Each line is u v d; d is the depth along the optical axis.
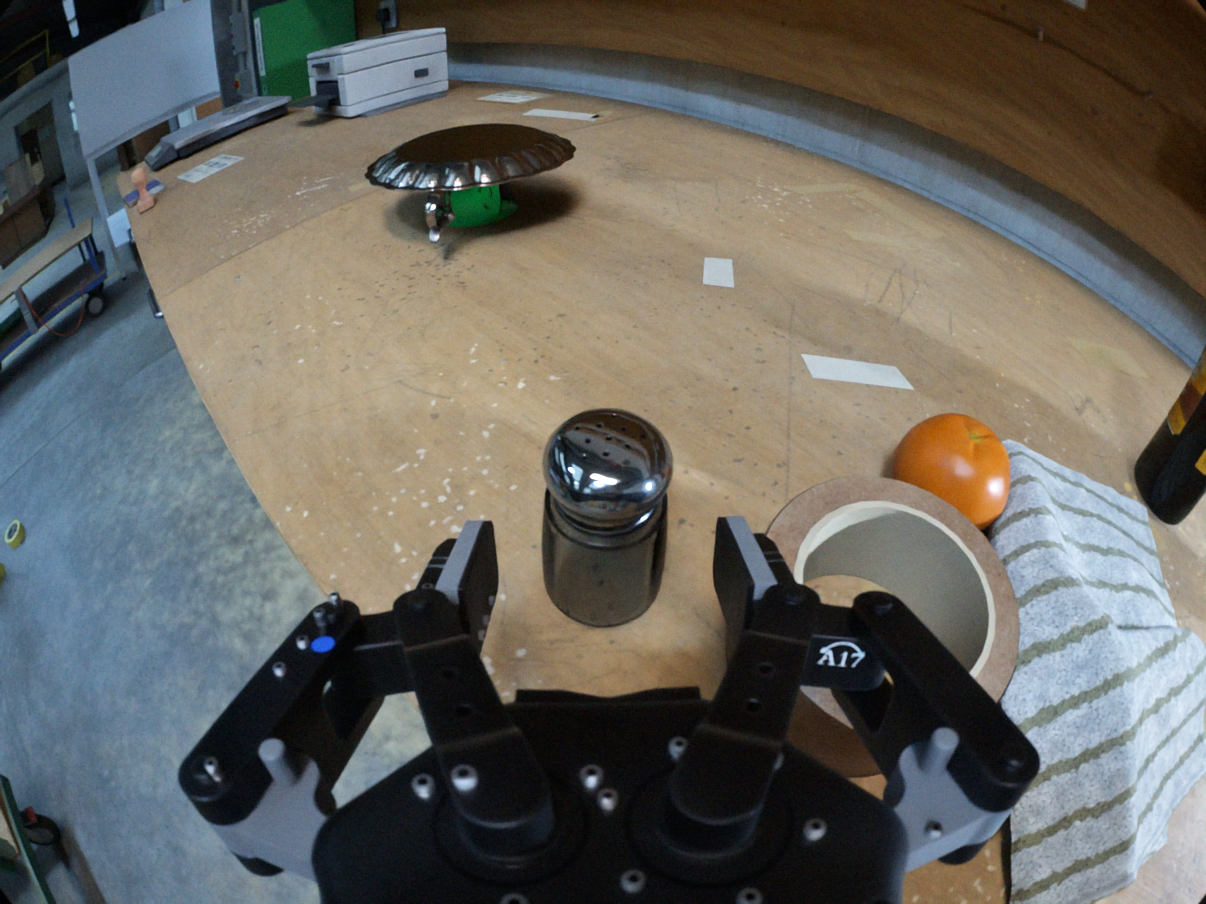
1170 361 0.413
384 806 0.063
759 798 0.057
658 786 0.069
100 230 3.269
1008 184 0.538
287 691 0.081
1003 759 0.060
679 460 0.277
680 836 0.058
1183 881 0.074
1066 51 0.334
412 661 0.086
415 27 1.018
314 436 0.281
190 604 1.115
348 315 0.362
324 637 0.097
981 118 0.480
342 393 0.305
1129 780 0.110
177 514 1.299
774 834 0.059
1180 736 0.135
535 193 0.515
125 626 1.034
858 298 0.399
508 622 0.215
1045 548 0.190
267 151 0.744
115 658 0.965
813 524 0.191
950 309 0.404
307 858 0.057
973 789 0.061
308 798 0.068
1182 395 0.218
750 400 0.309
